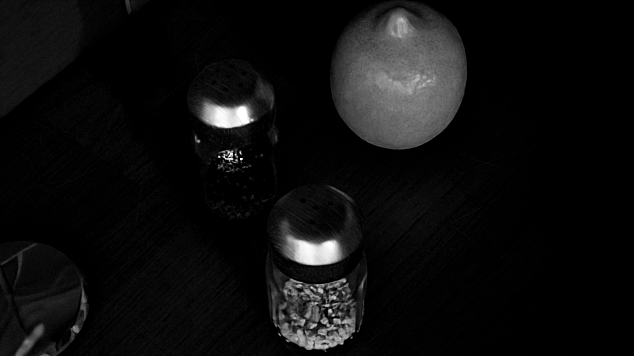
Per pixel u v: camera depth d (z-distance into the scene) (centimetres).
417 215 49.3
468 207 49.3
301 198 40.1
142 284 48.5
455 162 50.9
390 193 50.2
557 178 49.7
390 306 46.5
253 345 46.0
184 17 58.7
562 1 56.6
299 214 39.7
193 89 44.6
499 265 47.2
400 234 48.7
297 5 58.4
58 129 54.6
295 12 58.1
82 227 50.7
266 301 47.3
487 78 53.9
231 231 49.7
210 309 47.3
